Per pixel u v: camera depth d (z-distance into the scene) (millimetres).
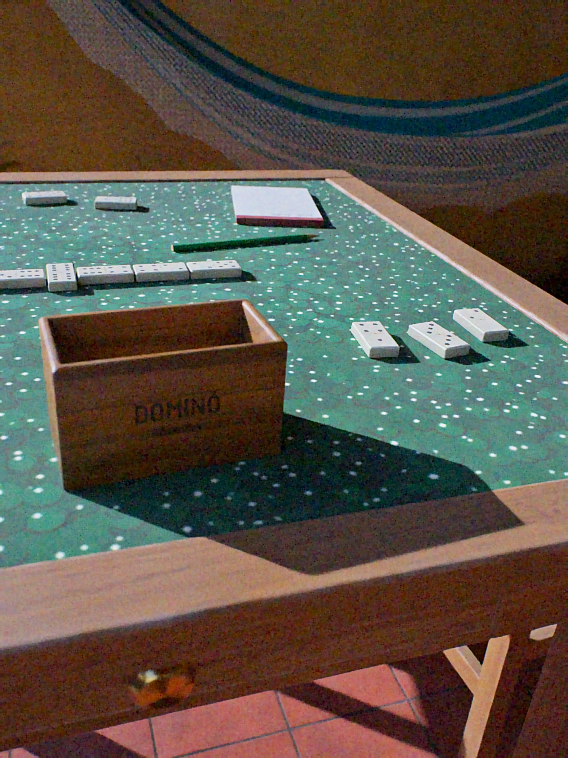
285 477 399
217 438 396
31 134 1968
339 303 629
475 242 2570
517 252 2646
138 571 322
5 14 1820
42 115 1954
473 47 2231
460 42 2211
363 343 546
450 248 777
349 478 401
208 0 1945
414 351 552
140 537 348
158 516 363
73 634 290
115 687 391
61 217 805
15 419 434
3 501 366
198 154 2130
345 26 2085
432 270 722
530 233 2624
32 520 355
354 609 332
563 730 564
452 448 435
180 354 364
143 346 420
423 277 702
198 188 958
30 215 804
